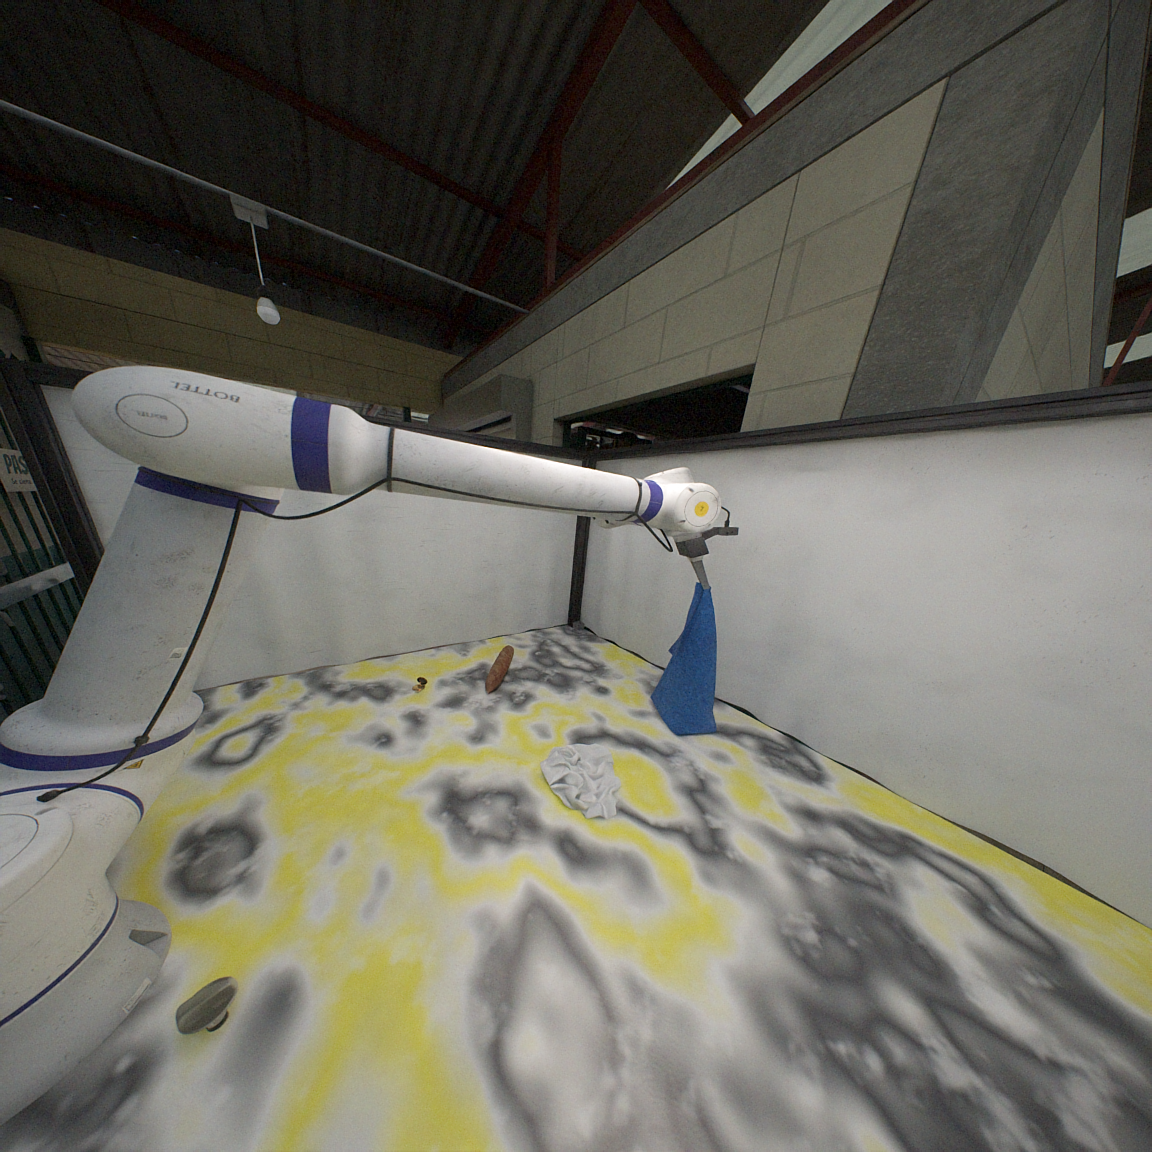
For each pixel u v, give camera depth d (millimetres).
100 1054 343
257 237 1928
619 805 662
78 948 342
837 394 789
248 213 1149
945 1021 400
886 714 736
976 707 621
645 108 1482
